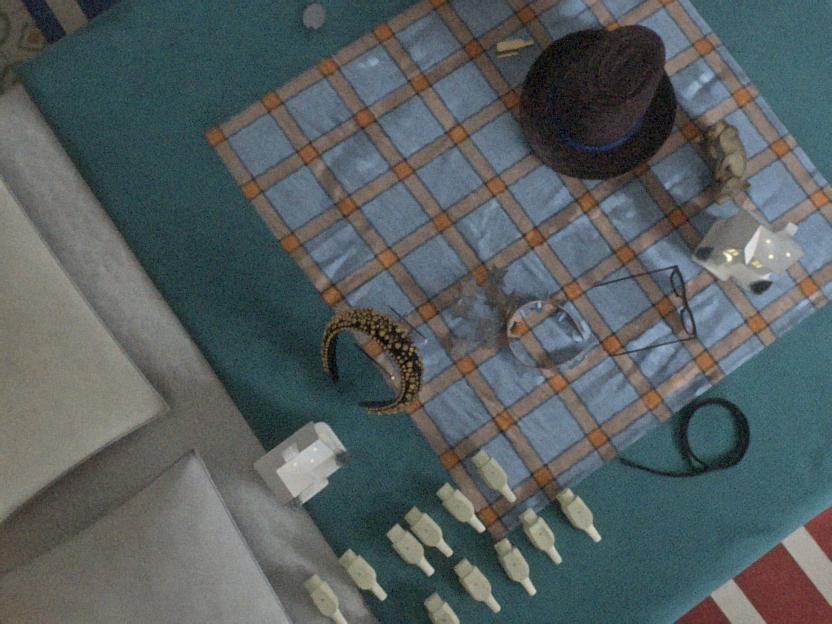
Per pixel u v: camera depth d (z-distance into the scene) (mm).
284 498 999
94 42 1162
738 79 1172
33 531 1083
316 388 1106
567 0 1186
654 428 1104
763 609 1642
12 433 975
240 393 1104
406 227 1138
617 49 1035
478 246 1135
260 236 1135
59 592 956
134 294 1127
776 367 1116
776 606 1643
